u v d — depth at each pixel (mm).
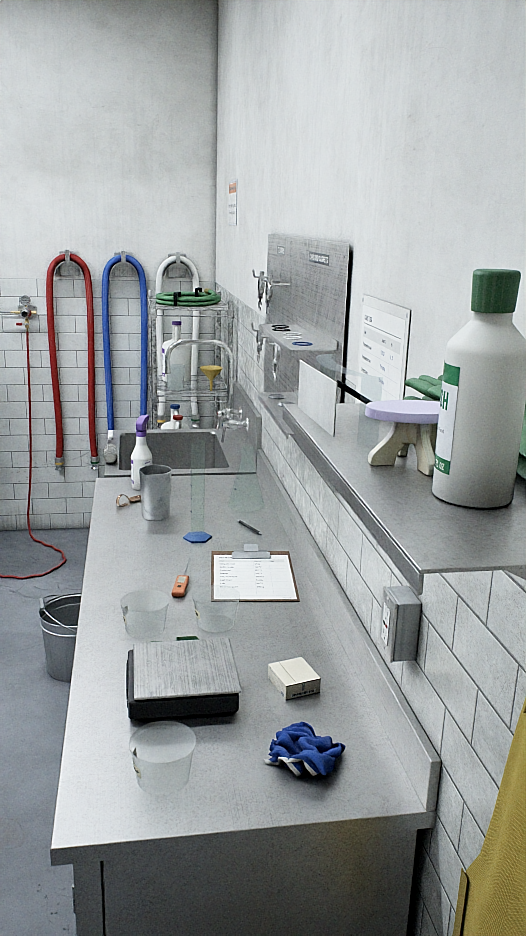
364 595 1709
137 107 4204
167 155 4299
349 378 1790
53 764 2759
